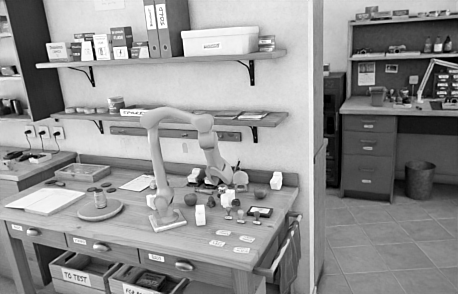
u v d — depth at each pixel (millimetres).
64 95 2411
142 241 1517
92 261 2442
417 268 2434
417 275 2368
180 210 1754
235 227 1566
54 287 2195
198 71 1964
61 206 1856
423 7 3267
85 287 2078
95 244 1687
